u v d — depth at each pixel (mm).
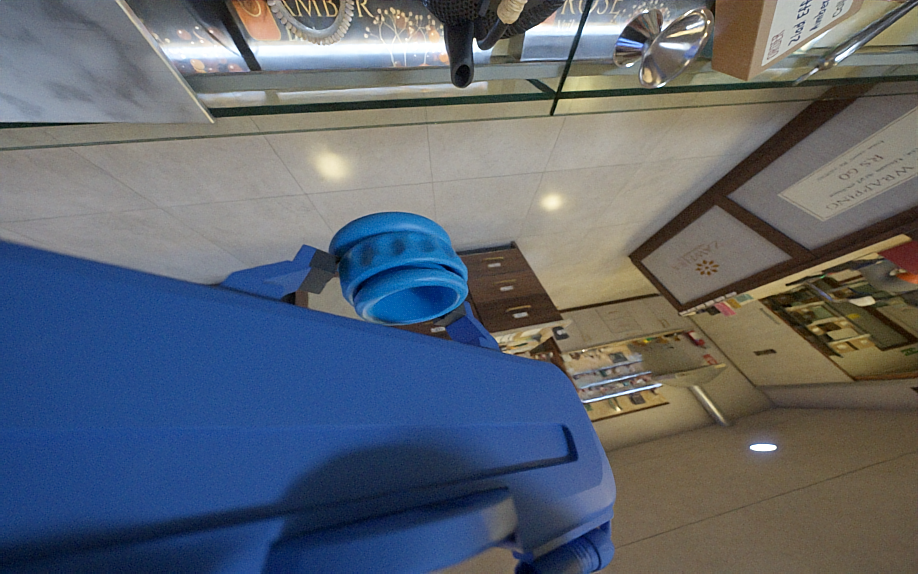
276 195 1141
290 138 934
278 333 58
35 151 819
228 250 1398
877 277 1926
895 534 1213
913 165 1048
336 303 1516
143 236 1203
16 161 834
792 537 1324
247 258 1489
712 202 1736
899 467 1709
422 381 74
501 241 1861
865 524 1307
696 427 3475
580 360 3977
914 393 2538
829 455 2050
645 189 1629
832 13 244
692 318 4420
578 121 1098
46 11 179
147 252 1298
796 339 3219
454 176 1238
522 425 90
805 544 1264
